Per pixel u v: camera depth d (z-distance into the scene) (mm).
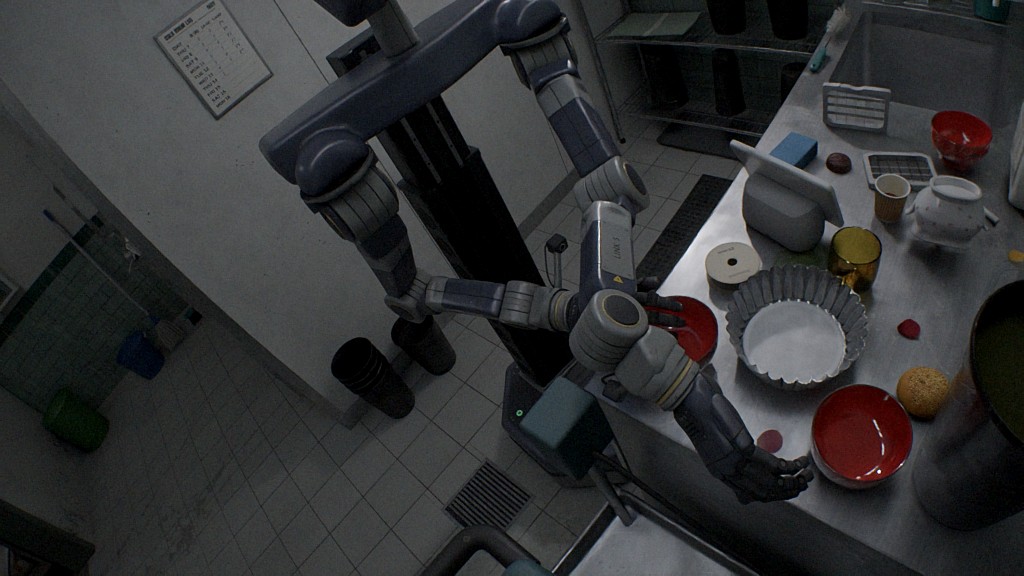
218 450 2327
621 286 526
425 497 1715
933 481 387
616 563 926
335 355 1846
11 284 2362
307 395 1859
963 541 376
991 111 957
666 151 2400
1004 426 248
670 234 2033
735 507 673
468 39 732
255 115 1382
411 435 1920
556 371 1501
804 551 604
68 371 2866
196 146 1293
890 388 529
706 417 450
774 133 914
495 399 1874
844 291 597
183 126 1245
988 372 378
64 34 918
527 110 2120
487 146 2044
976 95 980
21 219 2376
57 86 957
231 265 1496
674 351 473
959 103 1043
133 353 2916
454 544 374
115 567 2072
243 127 1370
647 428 664
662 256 1976
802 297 664
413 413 1987
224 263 1478
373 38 779
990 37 834
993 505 303
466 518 1614
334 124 691
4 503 1799
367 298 1908
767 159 673
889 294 605
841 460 492
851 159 786
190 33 1149
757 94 2148
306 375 1831
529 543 1463
